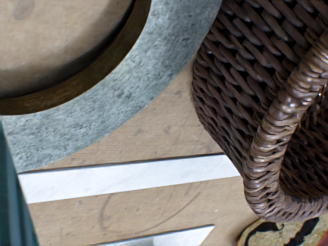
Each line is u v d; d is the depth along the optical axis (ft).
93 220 1.196
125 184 1.150
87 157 1.039
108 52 0.835
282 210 1.081
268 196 1.002
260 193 0.970
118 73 0.833
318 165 1.252
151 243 1.388
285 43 0.840
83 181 1.071
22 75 0.828
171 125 1.104
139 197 1.226
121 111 0.896
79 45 0.845
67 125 0.854
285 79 0.847
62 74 0.868
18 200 0.207
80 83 0.833
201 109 1.063
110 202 1.182
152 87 0.895
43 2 0.759
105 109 0.873
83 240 1.232
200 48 0.970
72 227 1.174
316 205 1.160
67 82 0.837
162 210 1.317
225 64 0.939
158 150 1.140
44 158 0.879
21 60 0.808
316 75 0.798
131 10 0.850
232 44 0.911
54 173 1.010
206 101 1.003
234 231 1.618
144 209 1.272
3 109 0.783
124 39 0.822
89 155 1.038
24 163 0.863
